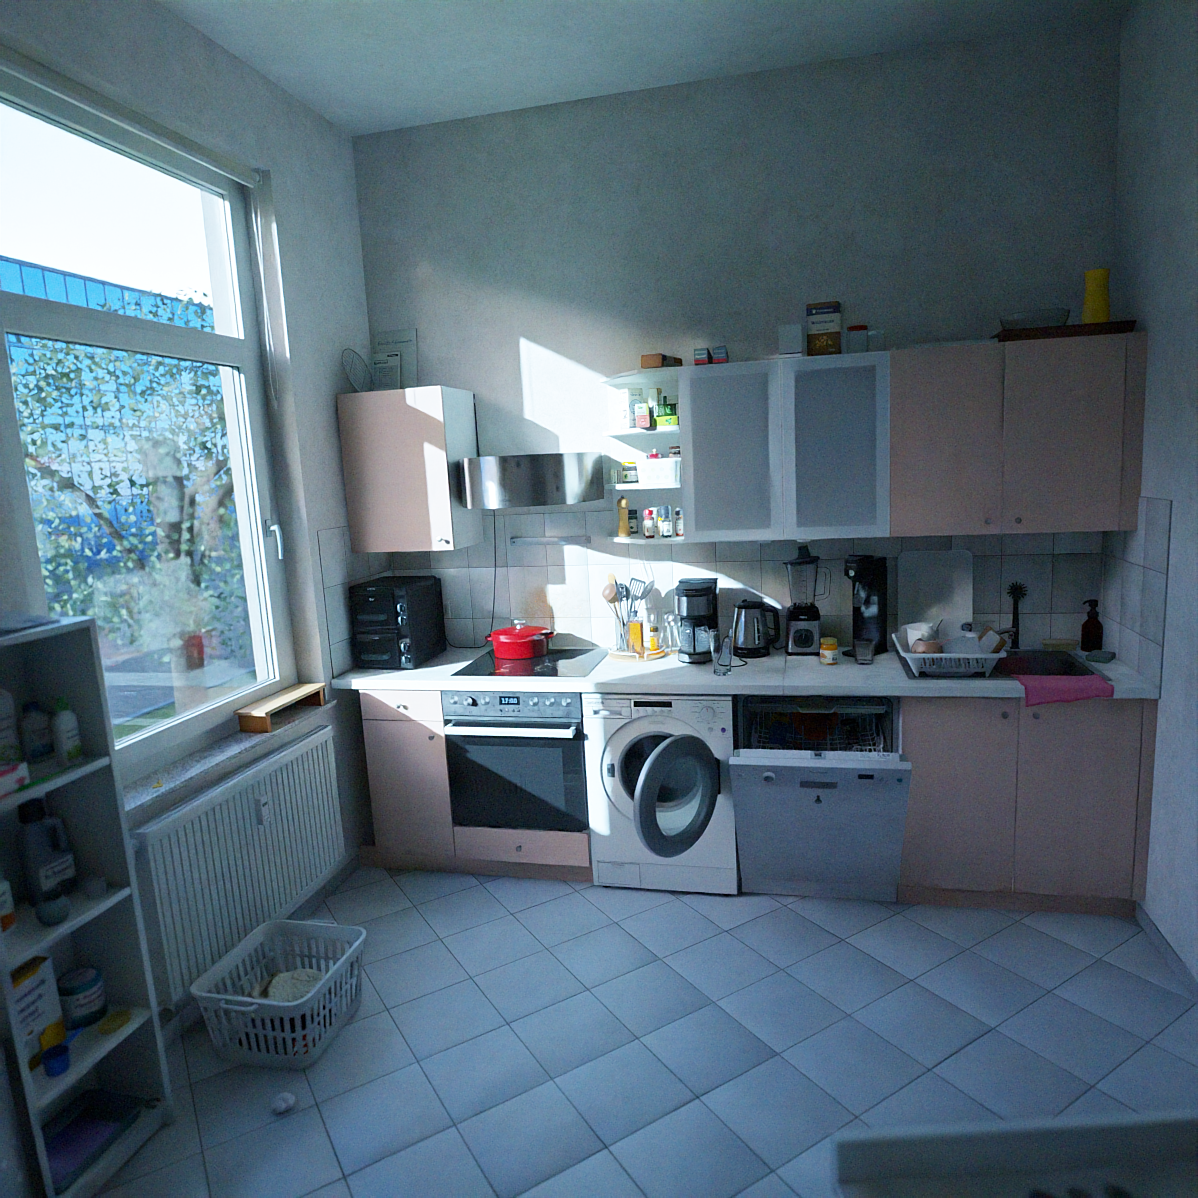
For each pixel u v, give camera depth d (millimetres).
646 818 2923
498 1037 2588
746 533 3320
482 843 3550
